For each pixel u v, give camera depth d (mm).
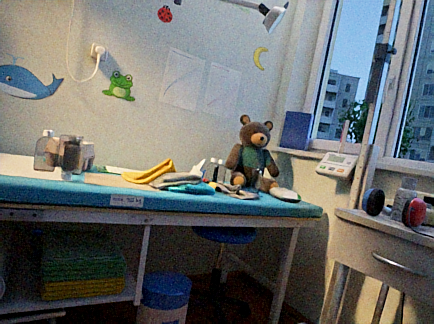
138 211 923
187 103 1589
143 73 1415
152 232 1604
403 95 1444
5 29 1049
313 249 1588
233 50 1699
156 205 948
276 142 1925
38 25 1112
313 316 1535
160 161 1559
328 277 1490
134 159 1470
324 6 1935
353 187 1264
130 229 1523
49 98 1189
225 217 1141
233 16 1653
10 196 694
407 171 1189
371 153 1234
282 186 1835
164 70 1476
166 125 1542
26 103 1141
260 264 1921
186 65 1542
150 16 1378
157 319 1070
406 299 1170
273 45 1868
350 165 1299
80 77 1248
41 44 1132
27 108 1147
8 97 1099
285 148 1792
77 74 1238
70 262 865
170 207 981
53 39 1155
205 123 1682
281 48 1912
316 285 1544
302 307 1602
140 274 998
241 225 1209
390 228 742
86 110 1289
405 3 1448
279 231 1813
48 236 1001
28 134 1166
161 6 1399
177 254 1726
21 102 1130
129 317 1309
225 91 1720
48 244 938
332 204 1522
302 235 1661
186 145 1635
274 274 1807
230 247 1855
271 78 1910
